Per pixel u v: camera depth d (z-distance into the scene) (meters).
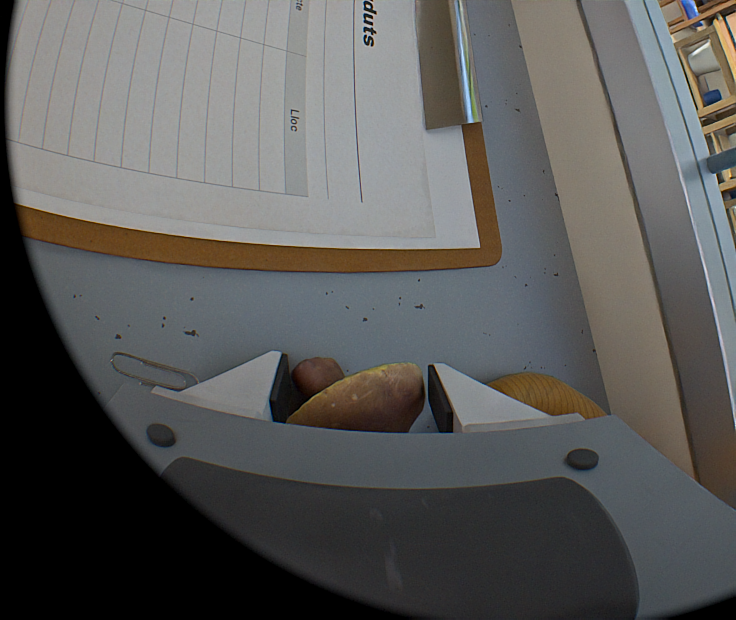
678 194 0.250
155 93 0.123
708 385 0.220
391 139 0.205
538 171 0.291
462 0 0.262
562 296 0.263
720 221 0.279
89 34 0.103
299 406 0.125
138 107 0.116
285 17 0.180
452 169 0.229
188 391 0.078
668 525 0.050
